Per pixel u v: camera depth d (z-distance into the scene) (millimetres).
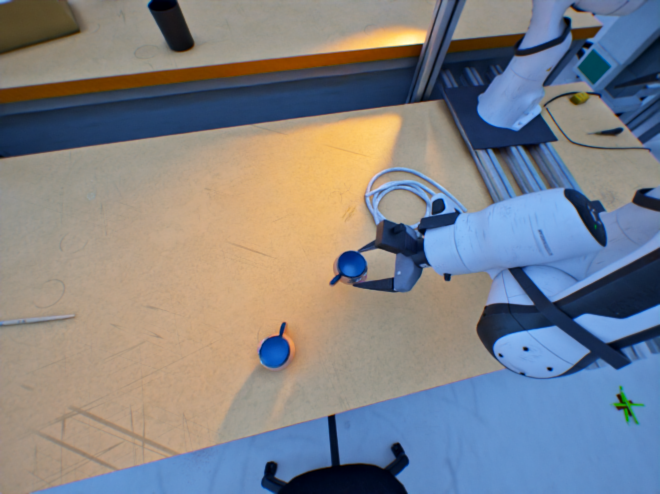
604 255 542
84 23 814
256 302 610
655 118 2042
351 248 673
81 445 490
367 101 1002
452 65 940
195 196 725
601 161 821
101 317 586
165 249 658
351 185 755
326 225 699
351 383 546
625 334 207
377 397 536
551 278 285
